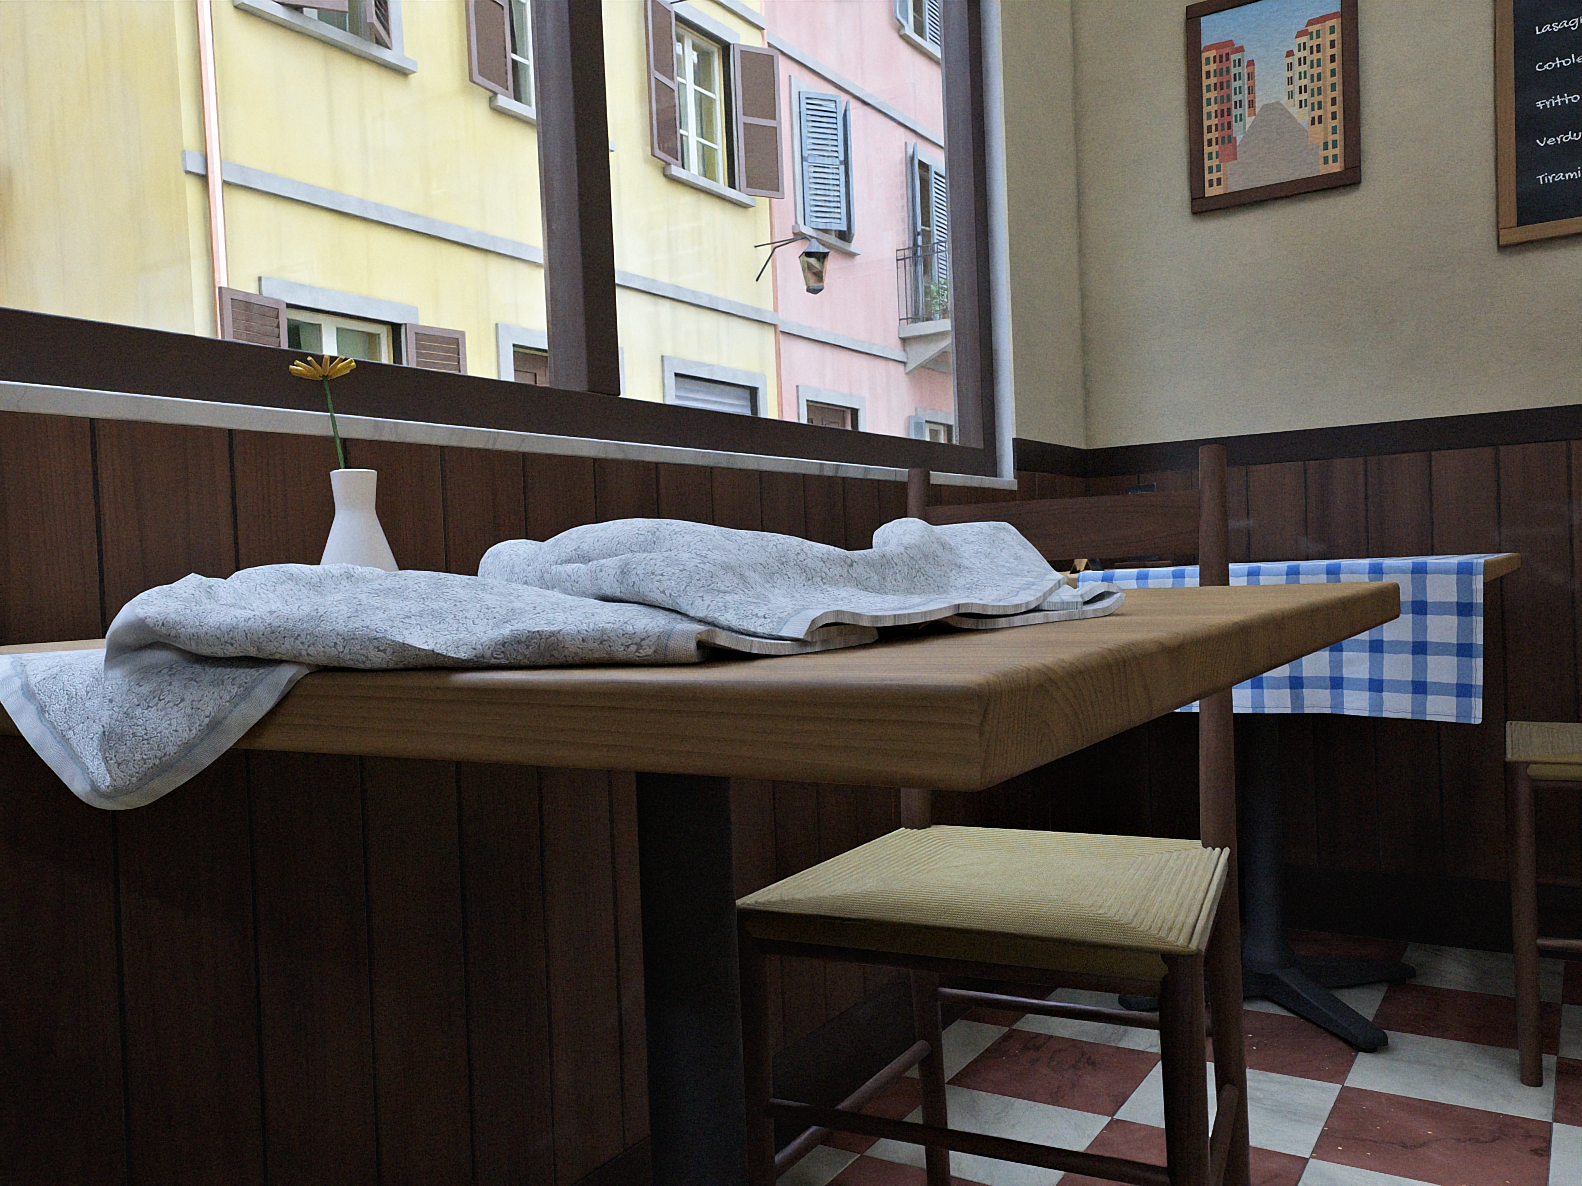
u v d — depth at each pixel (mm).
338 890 1109
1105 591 599
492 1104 1255
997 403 2455
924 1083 1512
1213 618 522
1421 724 2453
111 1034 941
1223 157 2590
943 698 305
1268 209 2561
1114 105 2716
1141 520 1420
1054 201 2643
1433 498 2427
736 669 358
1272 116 2539
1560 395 2313
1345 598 737
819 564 509
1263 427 2581
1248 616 541
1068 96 2728
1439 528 2423
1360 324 2480
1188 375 2655
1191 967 997
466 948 1233
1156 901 1146
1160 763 2719
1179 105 2645
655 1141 807
